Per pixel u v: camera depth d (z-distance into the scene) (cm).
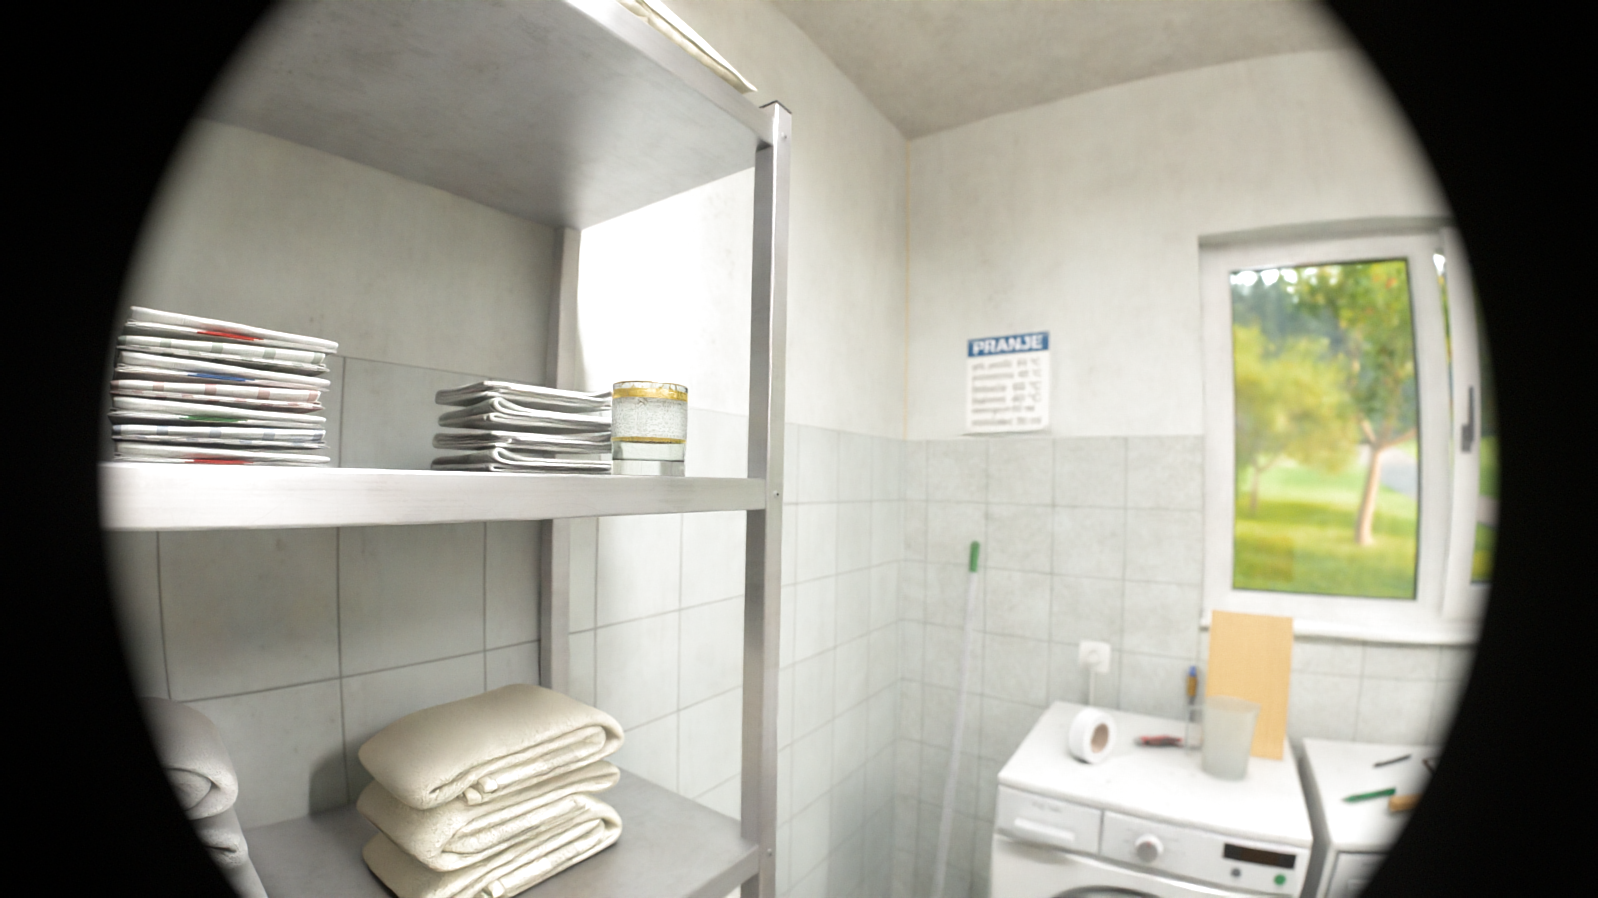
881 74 172.0
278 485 31.4
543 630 92.9
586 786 64.4
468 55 51.6
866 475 182.9
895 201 200.4
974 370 192.1
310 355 43.0
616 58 53.5
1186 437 158.0
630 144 69.1
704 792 125.1
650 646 113.2
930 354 202.2
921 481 201.9
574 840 63.1
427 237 79.7
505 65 53.6
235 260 60.7
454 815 52.4
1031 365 182.0
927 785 197.3
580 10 47.1
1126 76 163.8
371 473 35.7
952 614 194.5
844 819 173.7
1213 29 138.6
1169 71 158.9
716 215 128.5
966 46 157.5
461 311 84.3
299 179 65.8
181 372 35.8
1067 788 117.5
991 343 189.2
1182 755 129.9
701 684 124.5
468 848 52.0
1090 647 169.5
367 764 56.2
